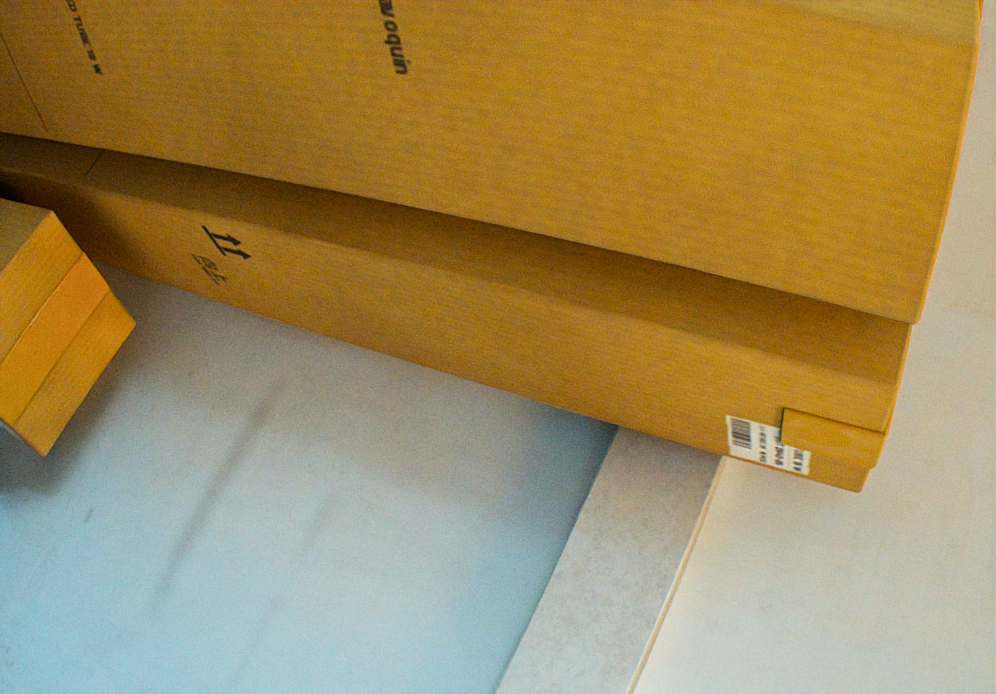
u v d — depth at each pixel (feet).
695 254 1.289
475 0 1.129
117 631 2.036
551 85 1.182
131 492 2.288
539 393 1.944
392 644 1.896
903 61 0.899
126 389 2.515
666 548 1.817
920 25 0.858
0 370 1.933
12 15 1.649
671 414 1.740
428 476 2.136
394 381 2.323
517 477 2.085
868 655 1.644
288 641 1.945
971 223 1.824
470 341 1.846
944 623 1.636
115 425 2.442
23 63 1.769
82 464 2.383
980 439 1.858
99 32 1.550
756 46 0.988
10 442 2.500
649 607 1.749
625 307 1.498
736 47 1.003
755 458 1.757
